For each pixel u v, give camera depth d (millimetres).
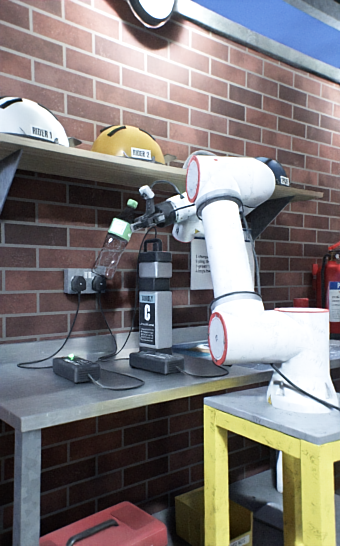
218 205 1118
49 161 1409
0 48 1481
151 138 1570
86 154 1357
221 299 1022
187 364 1446
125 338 1749
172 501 1930
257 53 2187
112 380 1225
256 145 2202
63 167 1482
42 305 1570
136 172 1545
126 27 1756
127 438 1790
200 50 1978
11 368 1402
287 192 1934
